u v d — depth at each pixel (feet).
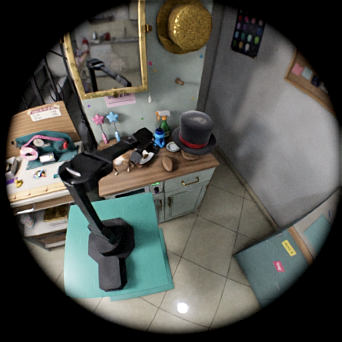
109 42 1.787
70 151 2.853
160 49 2.319
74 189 1.051
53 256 3.948
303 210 3.831
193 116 2.704
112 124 3.040
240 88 5.110
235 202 5.645
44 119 2.466
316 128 3.096
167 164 2.887
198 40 1.997
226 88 5.797
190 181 3.363
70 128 2.806
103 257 1.880
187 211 4.798
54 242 3.938
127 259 1.918
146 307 3.415
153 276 1.808
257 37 3.801
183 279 3.934
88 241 1.993
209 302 3.562
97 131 3.027
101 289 1.521
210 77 6.504
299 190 3.872
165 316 3.296
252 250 3.301
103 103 2.656
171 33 1.960
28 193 2.146
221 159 7.105
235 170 6.476
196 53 2.556
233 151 6.360
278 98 3.867
